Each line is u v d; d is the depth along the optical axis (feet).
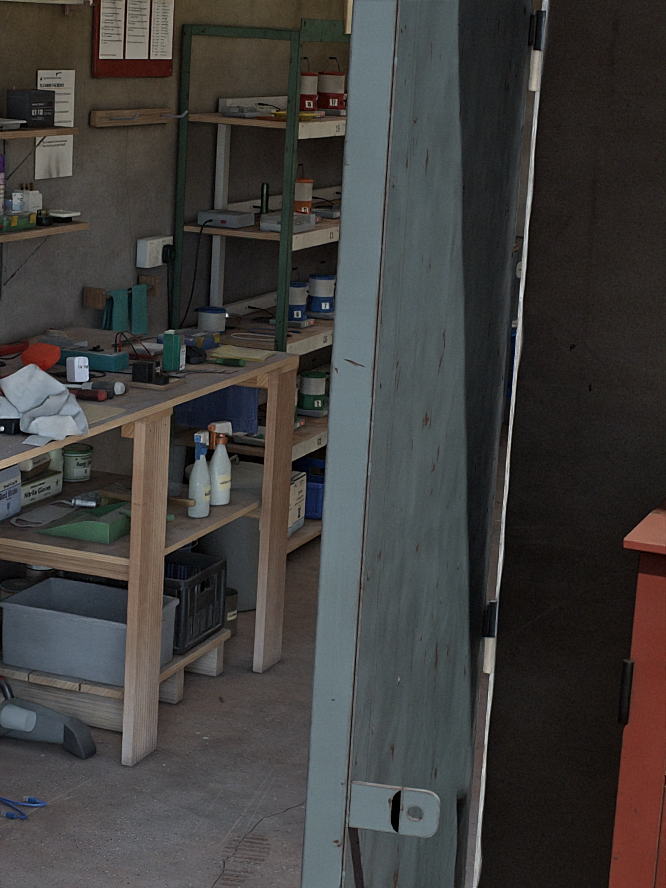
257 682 18.091
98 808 15.040
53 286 18.482
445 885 8.102
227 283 22.259
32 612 16.723
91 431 14.442
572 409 8.331
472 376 7.269
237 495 18.174
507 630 8.613
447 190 6.096
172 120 20.229
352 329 5.095
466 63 6.247
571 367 8.300
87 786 15.448
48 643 16.761
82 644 16.640
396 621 5.909
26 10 17.382
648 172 8.042
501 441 29.286
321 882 5.411
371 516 5.240
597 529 8.381
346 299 5.083
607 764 8.552
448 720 7.603
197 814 15.033
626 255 8.135
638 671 6.890
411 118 5.253
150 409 15.328
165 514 15.880
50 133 16.855
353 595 5.234
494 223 7.499
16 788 15.328
